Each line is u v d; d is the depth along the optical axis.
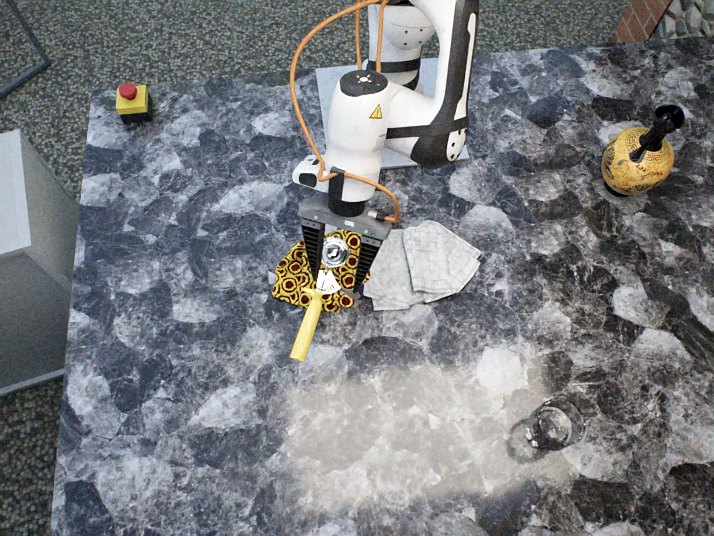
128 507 0.963
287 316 1.125
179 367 1.075
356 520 0.960
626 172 1.153
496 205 1.250
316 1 2.681
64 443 1.008
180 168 1.283
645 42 1.491
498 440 1.023
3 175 1.291
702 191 1.277
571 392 1.064
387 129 0.835
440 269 1.137
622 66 1.449
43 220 1.330
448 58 0.759
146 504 0.965
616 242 1.213
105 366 1.074
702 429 1.036
